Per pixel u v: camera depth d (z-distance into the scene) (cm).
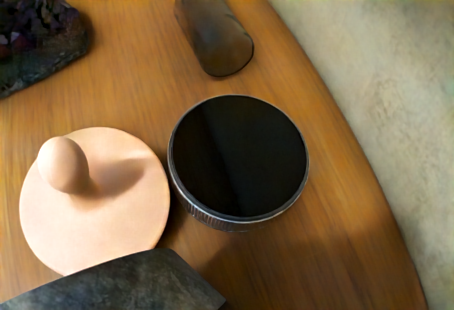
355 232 18.8
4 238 16.6
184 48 23.8
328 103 22.8
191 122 17.7
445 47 12.3
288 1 25.2
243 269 17.4
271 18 26.4
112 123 20.5
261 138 17.6
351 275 17.6
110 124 20.5
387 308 16.7
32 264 16.2
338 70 22.1
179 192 16.4
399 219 19.5
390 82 17.3
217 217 15.7
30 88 21.3
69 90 21.4
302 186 16.7
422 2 12.6
